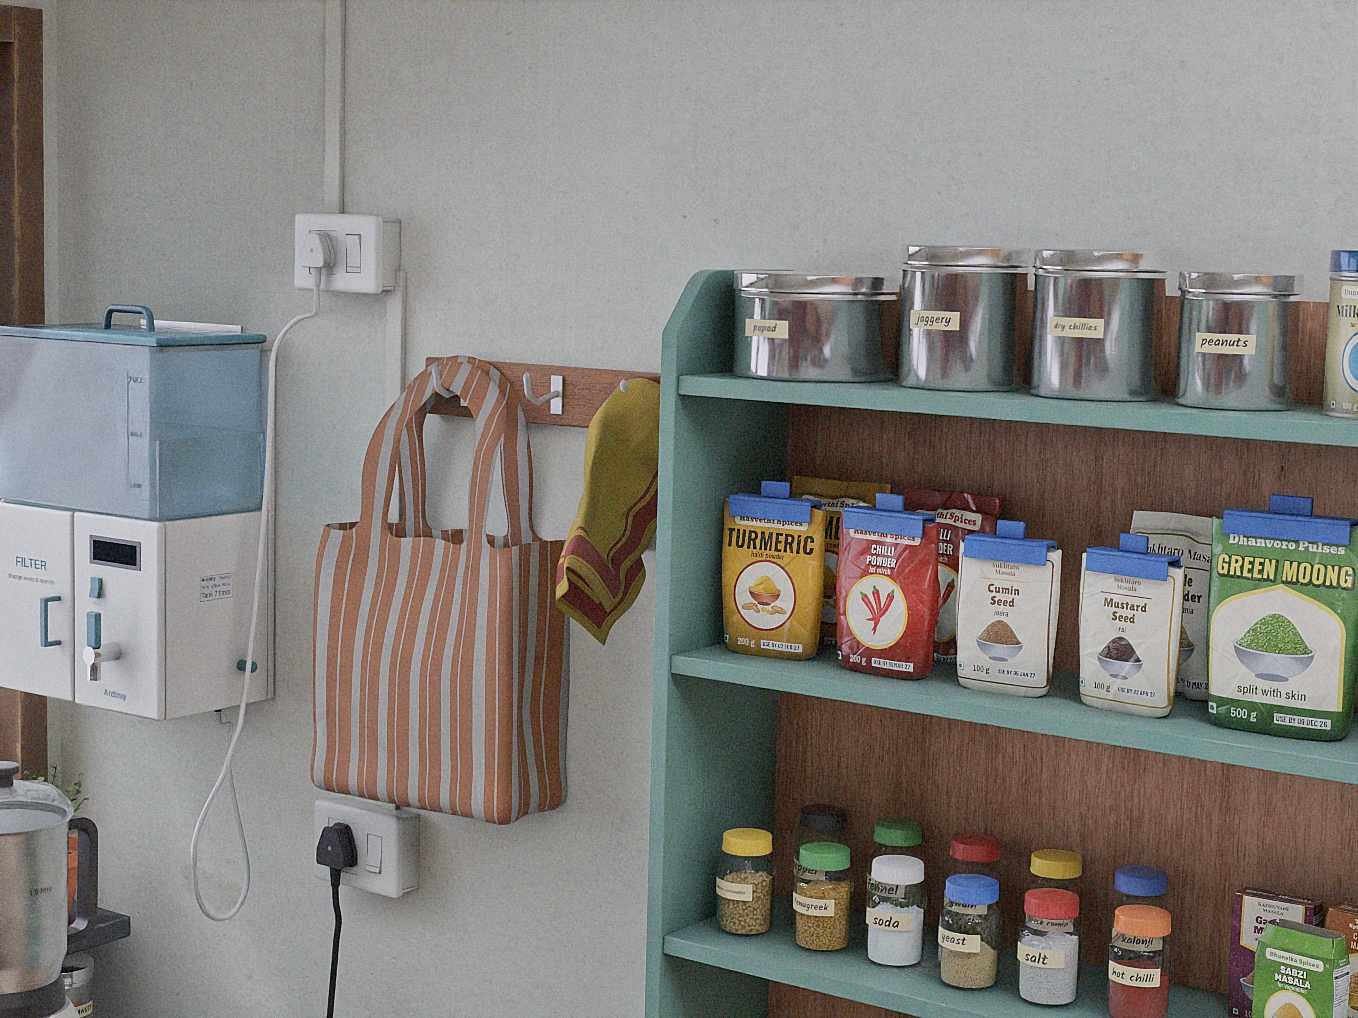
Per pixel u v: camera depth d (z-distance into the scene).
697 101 2.407
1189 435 2.105
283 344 2.786
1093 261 1.979
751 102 2.368
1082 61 2.152
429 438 2.662
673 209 2.436
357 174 2.693
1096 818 2.192
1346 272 1.873
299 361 2.773
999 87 2.204
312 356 2.760
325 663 2.618
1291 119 2.041
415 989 2.748
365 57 2.671
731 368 2.267
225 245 2.830
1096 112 2.148
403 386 2.673
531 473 2.561
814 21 2.317
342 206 2.706
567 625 2.561
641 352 2.476
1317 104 2.027
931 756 2.291
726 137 2.390
